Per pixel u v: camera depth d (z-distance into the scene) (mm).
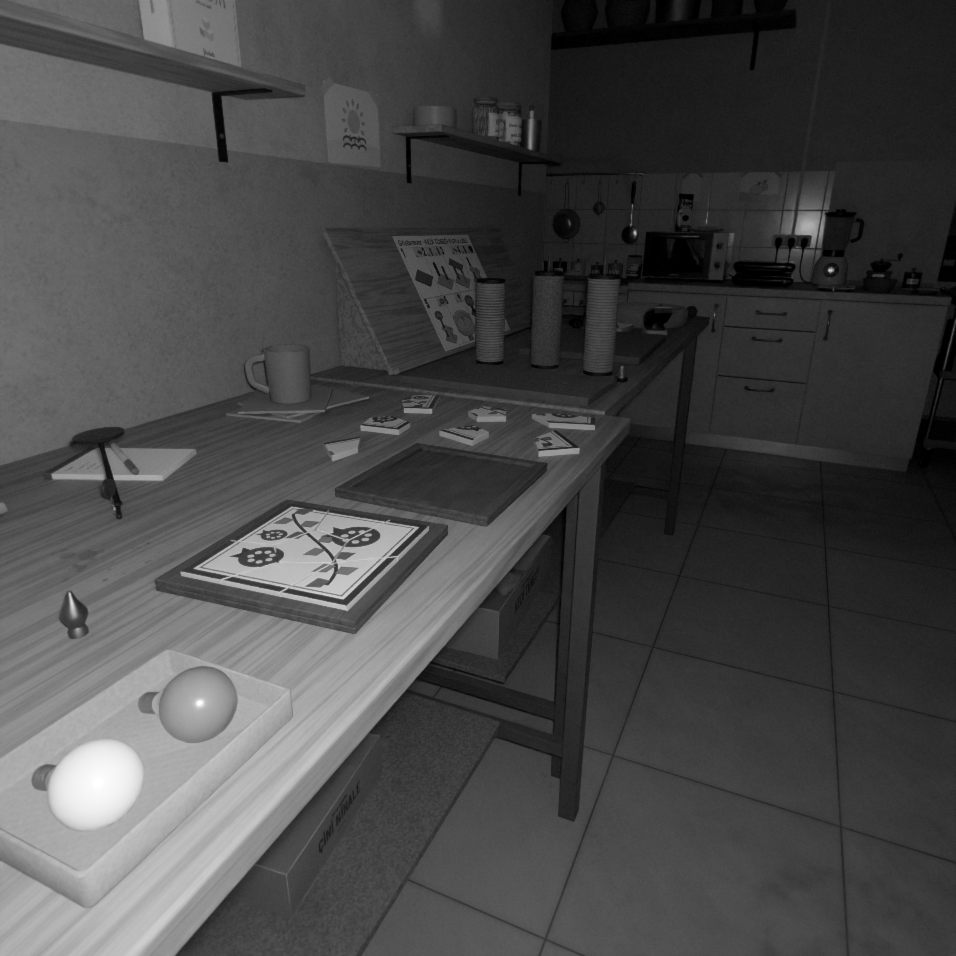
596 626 2108
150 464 882
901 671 1913
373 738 1242
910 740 1655
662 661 1942
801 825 1415
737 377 3615
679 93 3825
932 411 3405
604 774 1540
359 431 1061
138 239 1039
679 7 3499
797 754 1606
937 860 1341
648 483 3285
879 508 3028
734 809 1452
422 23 1655
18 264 885
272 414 1133
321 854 1069
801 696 1805
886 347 3289
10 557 653
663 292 3630
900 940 1189
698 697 1796
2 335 880
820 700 1791
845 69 3490
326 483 848
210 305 1186
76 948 304
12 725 437
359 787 1178
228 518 745
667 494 2693
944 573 2462
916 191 3525
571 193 4231
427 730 1380
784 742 1643
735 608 2218
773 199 3796
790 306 3404
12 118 852
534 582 1836
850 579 2411
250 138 1212
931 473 3472
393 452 966
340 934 983
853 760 1590
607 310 1423
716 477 3376
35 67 868
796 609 2217
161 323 1100
